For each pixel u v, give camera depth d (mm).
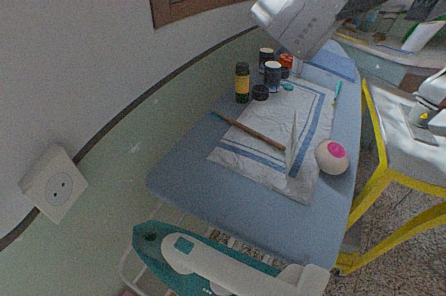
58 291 320
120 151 387
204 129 475
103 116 317
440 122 483
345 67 681
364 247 1157
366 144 1614
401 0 1125
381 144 459
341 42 1102
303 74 630
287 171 372
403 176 394
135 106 374
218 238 1263
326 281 171
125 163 413
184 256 191
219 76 597
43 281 283
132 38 287
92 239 390
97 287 442
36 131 210
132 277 593
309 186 380
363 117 1437
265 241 327
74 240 341
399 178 405
